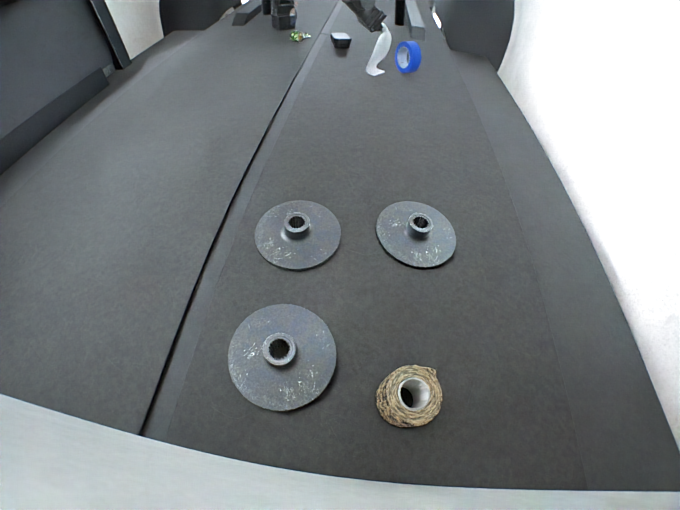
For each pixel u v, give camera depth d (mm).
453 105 933
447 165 730
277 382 409
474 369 437
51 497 107
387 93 948
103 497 123
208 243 555
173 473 205
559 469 352
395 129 813
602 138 730
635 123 631
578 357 457
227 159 704
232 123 801
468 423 390
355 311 490
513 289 525
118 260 522
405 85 998
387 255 558
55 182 644
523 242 594
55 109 792
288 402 393
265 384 406
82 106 884
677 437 441
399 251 553
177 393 403
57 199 610
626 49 658
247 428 377
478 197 667
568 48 894
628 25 651
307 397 399
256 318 464
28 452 156
